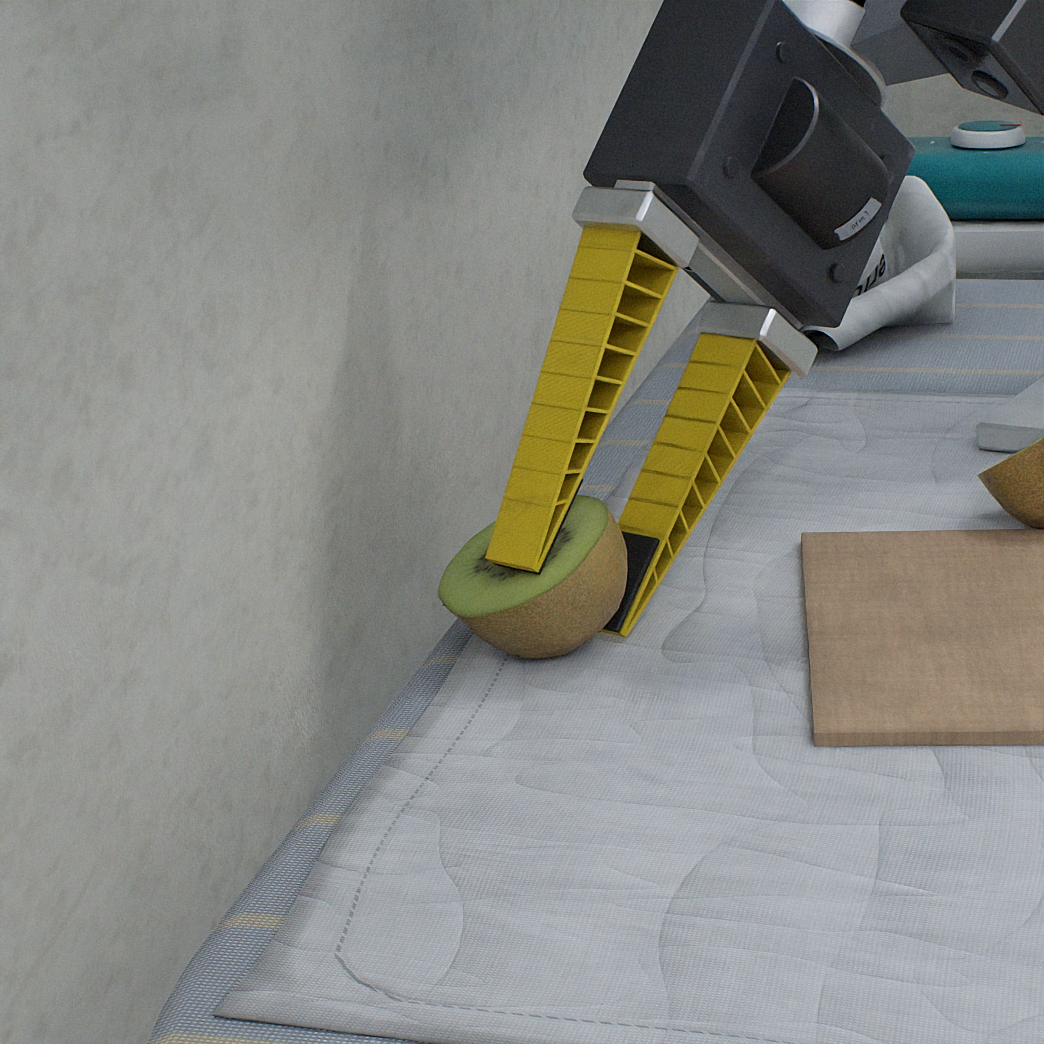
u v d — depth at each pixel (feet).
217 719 2.351
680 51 2.654
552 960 2.013
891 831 2.213
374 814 2.288
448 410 3.044
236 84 2.341
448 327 3.032
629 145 2.635
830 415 3.438
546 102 3.446
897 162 2.780
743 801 2.285
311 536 2.585
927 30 2.587
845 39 2.668
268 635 2.474
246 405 2.395
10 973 1.951
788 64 2.637
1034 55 2.542
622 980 1.977
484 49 3.141
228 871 2.391
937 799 2.271
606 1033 1.901
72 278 2.015
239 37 2.344
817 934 2.039
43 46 1.950
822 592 2.749
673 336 4.339
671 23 2.683
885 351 3.764
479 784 2.340
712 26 2.641
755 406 2.751
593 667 2.604
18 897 1.960
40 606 1.979
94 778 2.089
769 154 2.614
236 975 2.023
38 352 1.960
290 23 2.474
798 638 2.661
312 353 2.568
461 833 2.242
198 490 2.286
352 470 2.704
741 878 2.139
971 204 4.393
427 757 2.404
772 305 2.746
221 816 2.369
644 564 2.656
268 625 2.473
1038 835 2.193
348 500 2.694
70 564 2.030
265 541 2.457
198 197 2.262
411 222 2.875
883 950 2.008
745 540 2.964
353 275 2.684
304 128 2.522
